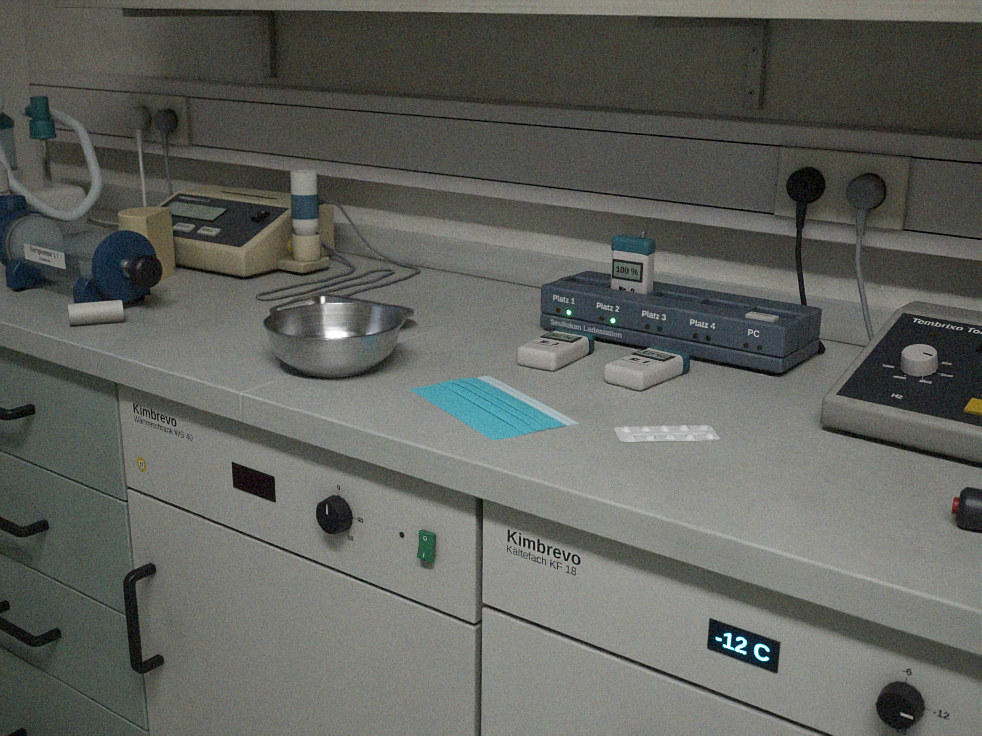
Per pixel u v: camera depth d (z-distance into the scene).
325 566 1.247
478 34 1.666
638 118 1.473
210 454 1.317
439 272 1.779
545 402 1.206
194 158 2.010
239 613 1.355
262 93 1.872
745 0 1.086
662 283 1.459
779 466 1.044
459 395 1.221
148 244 1.548
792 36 1.392
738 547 0.902
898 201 1.292
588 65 1.570
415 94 1.743
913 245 1.302
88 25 2.202
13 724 1.783
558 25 1.583
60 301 1.589
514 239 1.713
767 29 1.402
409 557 1.159
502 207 1.713
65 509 1.538
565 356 1.316
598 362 1.341
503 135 1.605
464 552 1.111
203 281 1.709
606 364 1.261
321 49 1.856
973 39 1.271
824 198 1.342
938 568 0.857
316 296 1.539
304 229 1.731
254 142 1.910
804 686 0.919
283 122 1.858
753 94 1.421
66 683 1.650
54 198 1.971
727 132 1.405
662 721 1.013
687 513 0.946
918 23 1.302
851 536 0.907
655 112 1.492
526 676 1.100
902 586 0.830
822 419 1.123
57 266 1.558
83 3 1.683
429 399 1.208
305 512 1.240
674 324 1.347
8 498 1.625
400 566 1.170
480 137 1.630
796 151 1.349
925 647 0.849
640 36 1.513
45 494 1.561
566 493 0.993
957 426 1.043
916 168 1.280
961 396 1.077
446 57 1.710
